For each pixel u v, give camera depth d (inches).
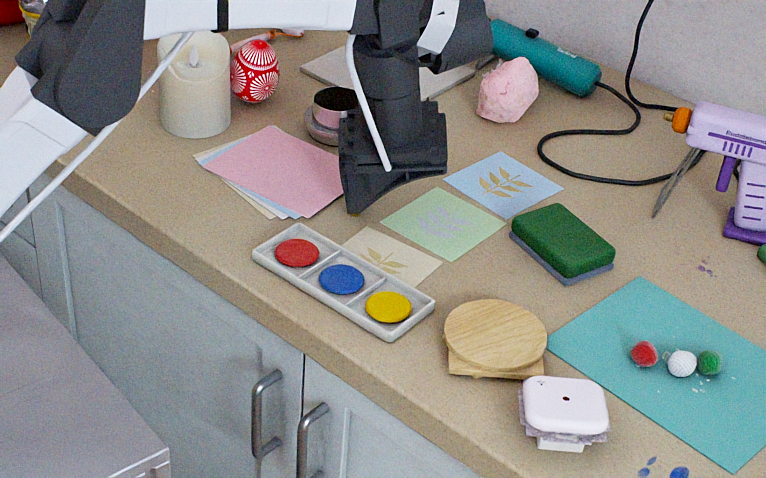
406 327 40.49
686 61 54.95
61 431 39.46
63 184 48.48
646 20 55.50
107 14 33.35
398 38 38.60
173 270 47.14
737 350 40.90
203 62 49.44
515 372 38.73
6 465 38.13
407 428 40.61
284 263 42.85
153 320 50.75
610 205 47.70
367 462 43.82
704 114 44.34
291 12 36.92
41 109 34.72
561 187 48.46
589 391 36.73
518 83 50.95
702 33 53.75
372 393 39.51
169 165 48.03
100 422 39.90
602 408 36.09
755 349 41.00
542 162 49.97
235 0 35.84
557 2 58.59
